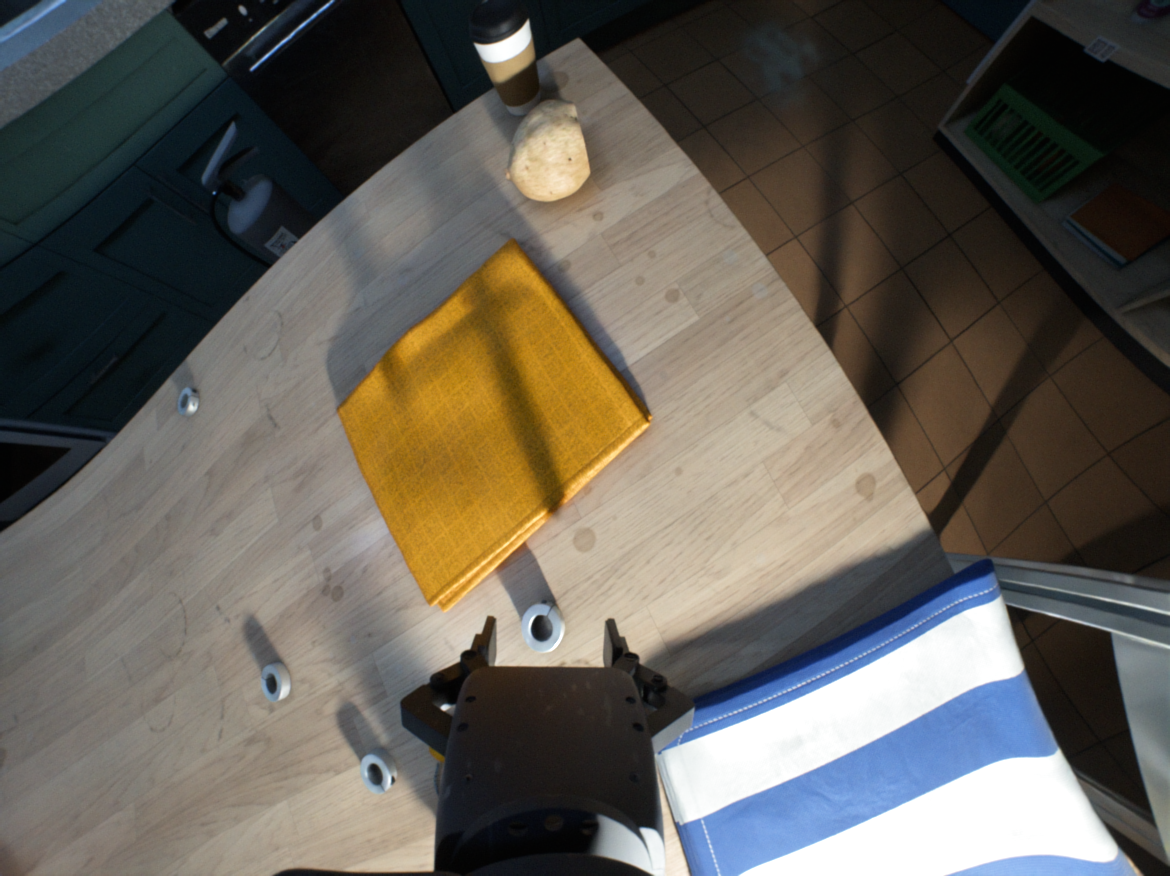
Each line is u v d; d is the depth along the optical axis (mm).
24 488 1449
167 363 1478
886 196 1217
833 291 1202
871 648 255
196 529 401
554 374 331
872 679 253
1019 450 1011
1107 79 948
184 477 418
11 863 376
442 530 324
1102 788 501
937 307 1129
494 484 323
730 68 1416
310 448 382
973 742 231
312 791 324
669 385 326
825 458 295
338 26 951
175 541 406
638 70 1489
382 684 329
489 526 318
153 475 433
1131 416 959
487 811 115
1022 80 1011
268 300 432
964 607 245
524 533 317
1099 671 880
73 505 461
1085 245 983
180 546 403
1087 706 873
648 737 159
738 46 1431
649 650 296
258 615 365
